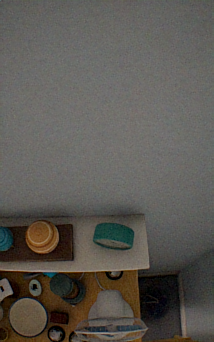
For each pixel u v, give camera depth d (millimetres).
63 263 731
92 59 327
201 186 664
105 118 429
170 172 593
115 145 496
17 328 1053
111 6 261
